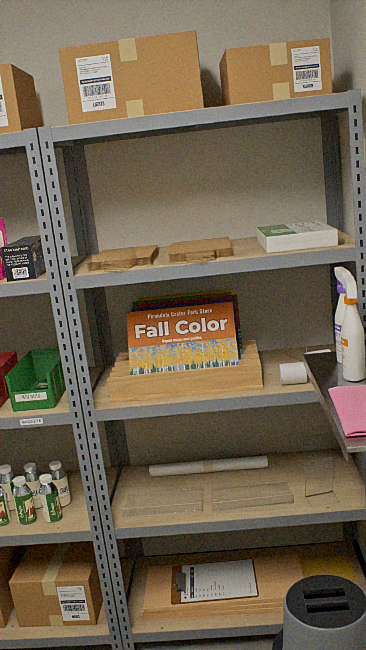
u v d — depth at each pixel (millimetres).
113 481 2439
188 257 1924
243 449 2525
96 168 2265
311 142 2210
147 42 1773
